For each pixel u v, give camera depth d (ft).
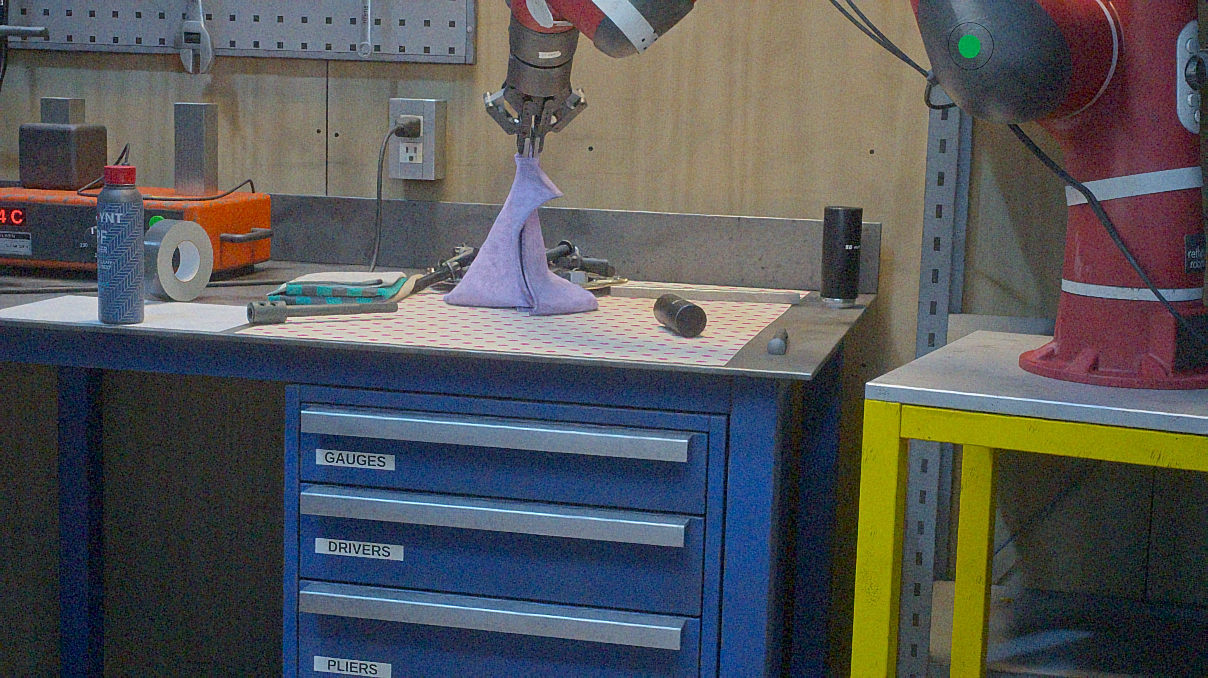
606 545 6.612
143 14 9.222
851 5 5.766
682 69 8.701
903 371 6.055
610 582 6.628
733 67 8.645
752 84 8.635
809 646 8.595
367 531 6.819
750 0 8.585
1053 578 8.620
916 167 8.512
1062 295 6.158
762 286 8.645
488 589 6.740
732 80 8.654
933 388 5.739
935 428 5.736
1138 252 5.922
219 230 8.163
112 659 9.824
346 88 9.098
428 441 6.598
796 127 8.614
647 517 6.520
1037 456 8.561
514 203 7.457
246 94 9.223
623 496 6.573
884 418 5.795
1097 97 5.972
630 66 8.757
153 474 9.624
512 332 6.918
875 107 8.519
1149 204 5.923
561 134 8.878
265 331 6.747
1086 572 8.581
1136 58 5.929
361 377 6.757
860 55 8.503
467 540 6.733
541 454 6.623
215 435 9.512
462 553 6.744
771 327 7.297
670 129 8.753
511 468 6.657
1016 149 8.399
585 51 8.797
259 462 9.476
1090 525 8.548
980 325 8.060
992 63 5.537
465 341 6.654
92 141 8.520
